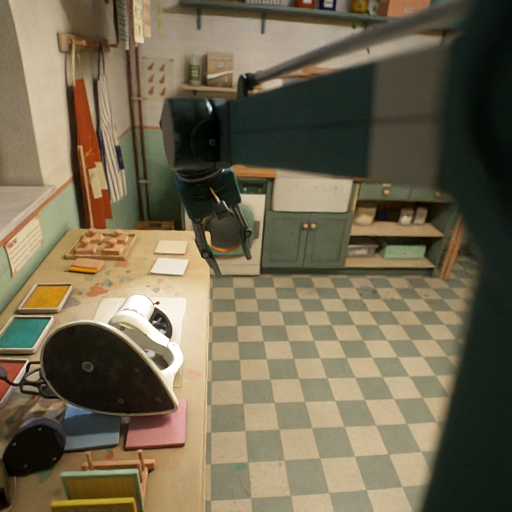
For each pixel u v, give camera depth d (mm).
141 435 817
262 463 1740
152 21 2766
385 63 229
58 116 1613
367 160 256
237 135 471
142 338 999
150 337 1000
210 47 2886
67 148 1726
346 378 2239
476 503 140
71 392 840
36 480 723
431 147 207
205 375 1000
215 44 2879
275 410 2005
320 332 2601
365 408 2054
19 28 1258
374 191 2927
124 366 818
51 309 1174
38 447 728
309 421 1958
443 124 126
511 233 109
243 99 439
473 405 136
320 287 3123
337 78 274
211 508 1550
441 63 193
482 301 128
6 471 712
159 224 3517
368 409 2049
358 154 264
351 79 260
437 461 157
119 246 1550
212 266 822
